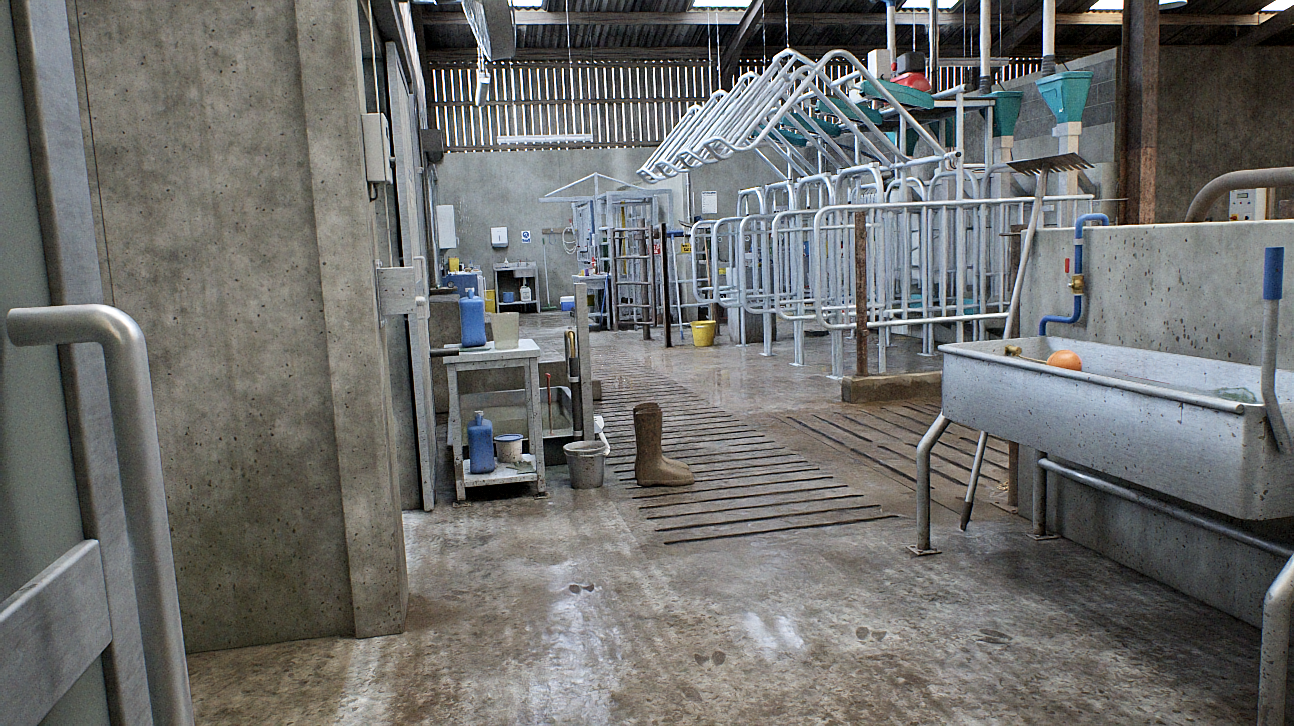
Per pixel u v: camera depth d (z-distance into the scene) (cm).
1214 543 275.8
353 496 280.7
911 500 404.9
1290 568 189.4
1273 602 188.9
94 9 253.8
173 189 263.8
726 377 786.9
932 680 242.9
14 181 43.5
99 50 255.3
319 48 262.5
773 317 1035.8
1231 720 216.2
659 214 1368.9
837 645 266.4
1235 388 248.7
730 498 424.3
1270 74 967.2
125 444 41.8
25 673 39.5
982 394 296.8
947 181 858.5
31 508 42.8
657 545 361.7
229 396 274.3
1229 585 271.4
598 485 452.5
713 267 990.0
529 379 472.8
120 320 41.3
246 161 266.9
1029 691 234.6
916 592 302.3
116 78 257.1
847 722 224.2
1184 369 266.0
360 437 278.9
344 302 272.9
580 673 256.8
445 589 325.6
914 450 495.8
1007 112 764.6
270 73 265.2
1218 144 964.9
